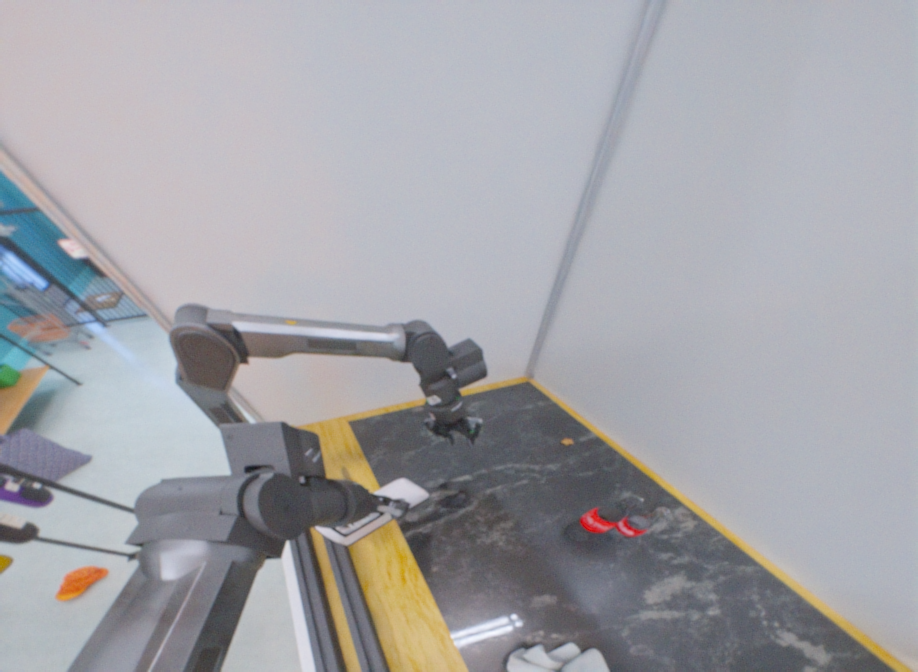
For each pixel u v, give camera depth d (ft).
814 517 1.547
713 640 1.585
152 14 0.971
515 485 2.286
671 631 1.620
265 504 0.484
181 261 1.538
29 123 1.076
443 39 1.176
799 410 1.415
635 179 1.584
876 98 0.934
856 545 1.449
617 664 1.538
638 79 1.400
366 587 1.856
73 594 4.560
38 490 2.763
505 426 2.708
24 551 5.166
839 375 1.255
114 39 0.988
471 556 1.943
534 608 1.726
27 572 4.913
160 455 6.523
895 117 0.921
